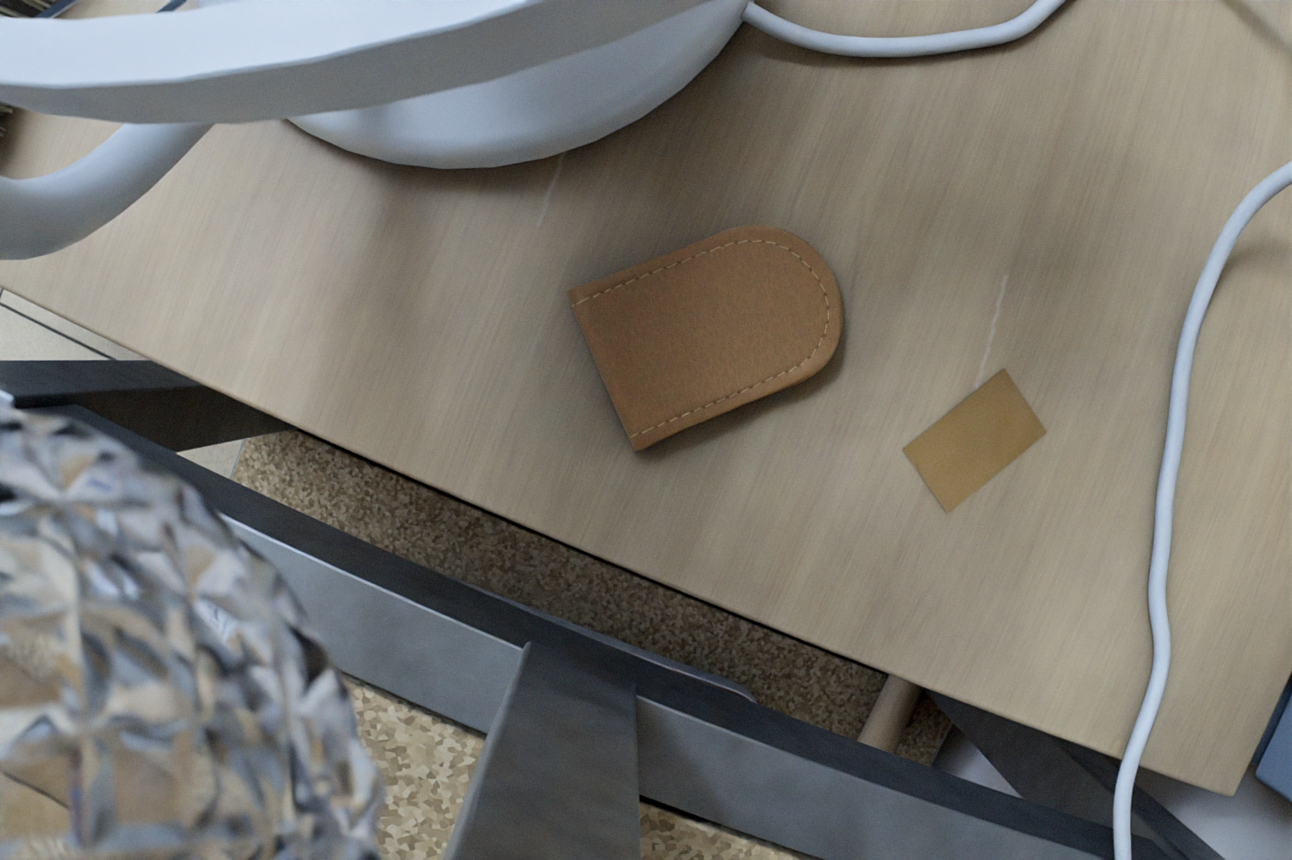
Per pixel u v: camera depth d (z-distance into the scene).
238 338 0.299
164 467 0.321
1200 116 0.296
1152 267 0.299
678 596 0.668
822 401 0.301
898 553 0.303
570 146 0.288
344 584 0.304
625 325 0.289
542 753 0.221
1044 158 0.297
